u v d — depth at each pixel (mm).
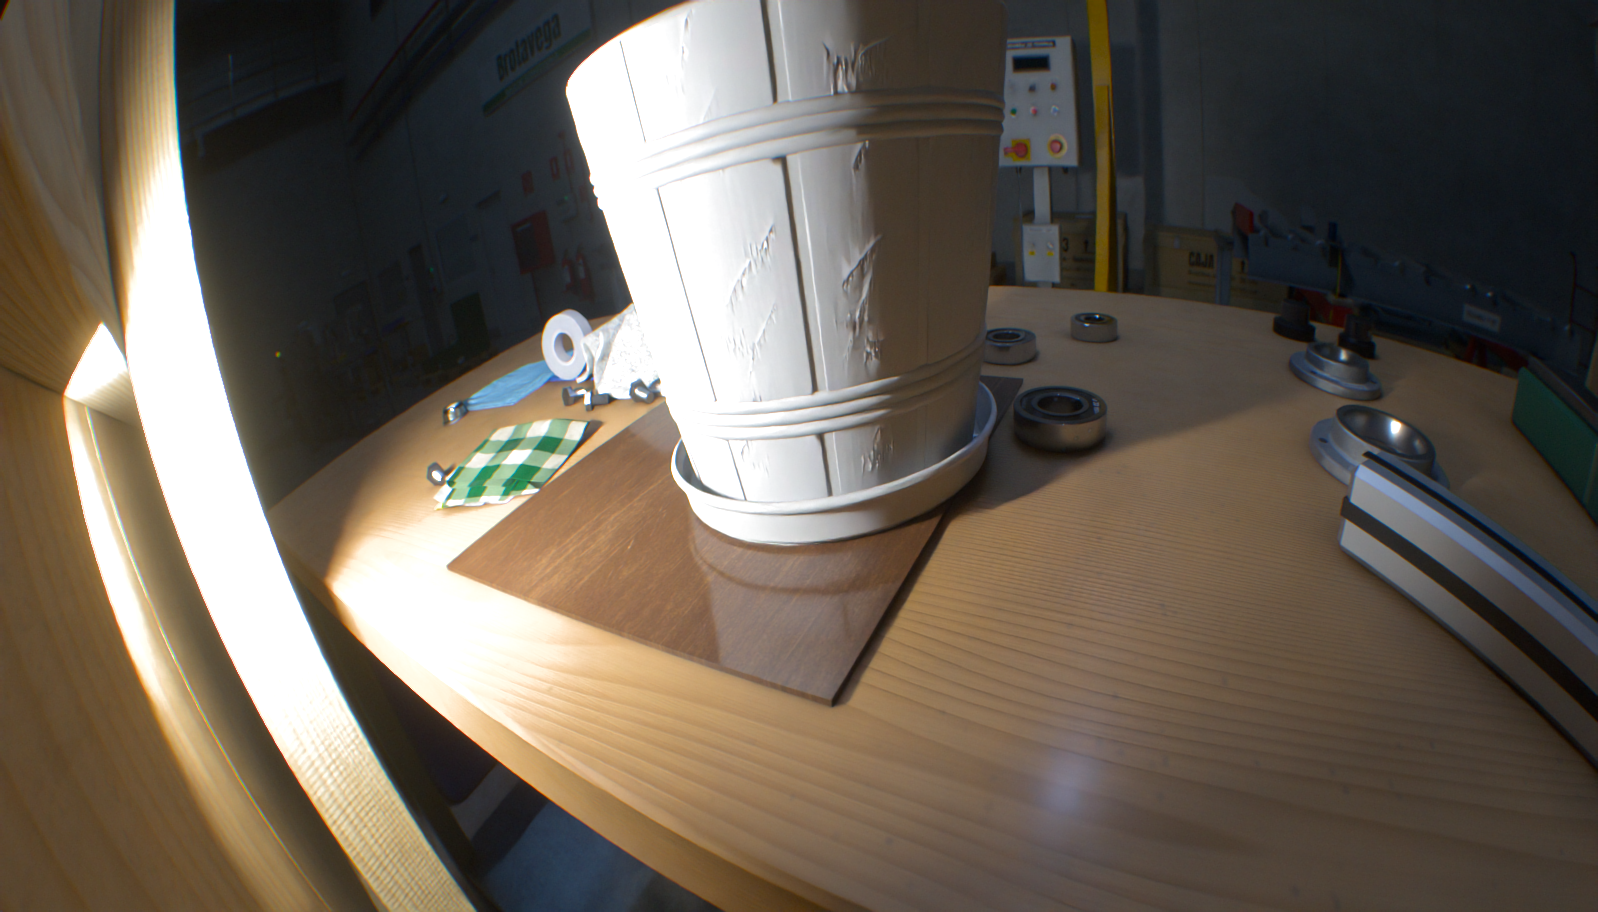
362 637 365
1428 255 3254
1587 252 2103
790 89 189
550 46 5987
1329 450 305
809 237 222
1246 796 162
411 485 521
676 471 333
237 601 265
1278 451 327
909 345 262
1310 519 267
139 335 161
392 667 335
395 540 415
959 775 189
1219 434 352
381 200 9197
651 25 174
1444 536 181
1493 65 2072
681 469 350
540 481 435
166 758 136
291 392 7509
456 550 374
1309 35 3017
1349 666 190
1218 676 201
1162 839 158
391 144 8279
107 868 51
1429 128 2763
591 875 996
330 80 7702
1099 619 236
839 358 254
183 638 290
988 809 178
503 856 1032
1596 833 93
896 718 212
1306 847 143
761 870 174
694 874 199
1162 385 424
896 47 189
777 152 201
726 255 227
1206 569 249
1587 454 217
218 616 250
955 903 156
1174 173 4183
